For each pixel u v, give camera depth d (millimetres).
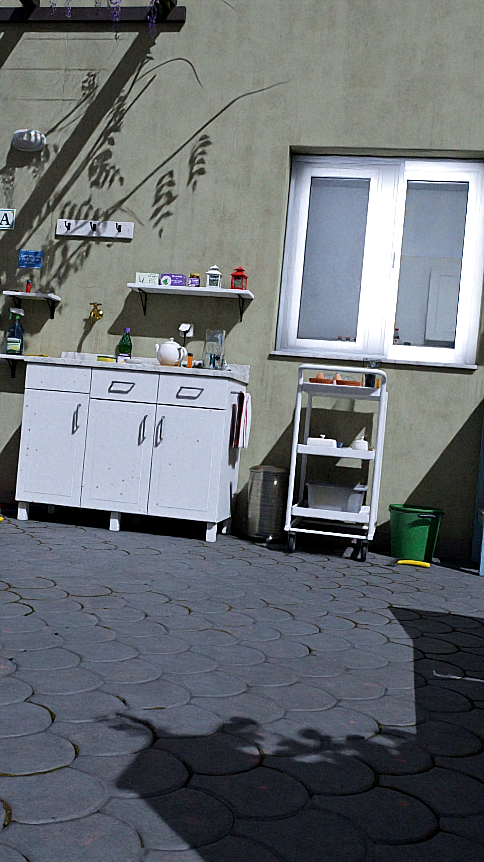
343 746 1639
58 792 1334
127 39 4889
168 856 1168
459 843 1283
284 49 4716
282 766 1516
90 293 4910
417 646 2494
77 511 4906
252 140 4743
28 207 4989
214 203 4779
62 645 2171
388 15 4611
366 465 4600
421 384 4551
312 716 1798
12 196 5009
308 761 1550
